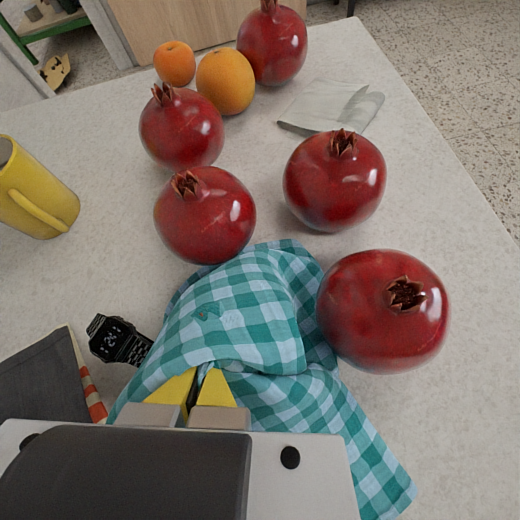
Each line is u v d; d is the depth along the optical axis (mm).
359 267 181
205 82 317
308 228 288
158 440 72
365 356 171
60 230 290
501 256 251
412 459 199
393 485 189
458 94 1311
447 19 1561
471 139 1194
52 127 418
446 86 1342
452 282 247
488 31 1477
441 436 203
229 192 224
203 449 68
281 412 163
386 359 167
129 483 60
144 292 283
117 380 250
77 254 313
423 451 200
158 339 173
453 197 282
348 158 210
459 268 252
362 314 168
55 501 58
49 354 259
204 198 216
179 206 216
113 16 1512
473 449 197
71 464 64
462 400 210
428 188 290
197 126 271
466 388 213
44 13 1882
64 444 69
